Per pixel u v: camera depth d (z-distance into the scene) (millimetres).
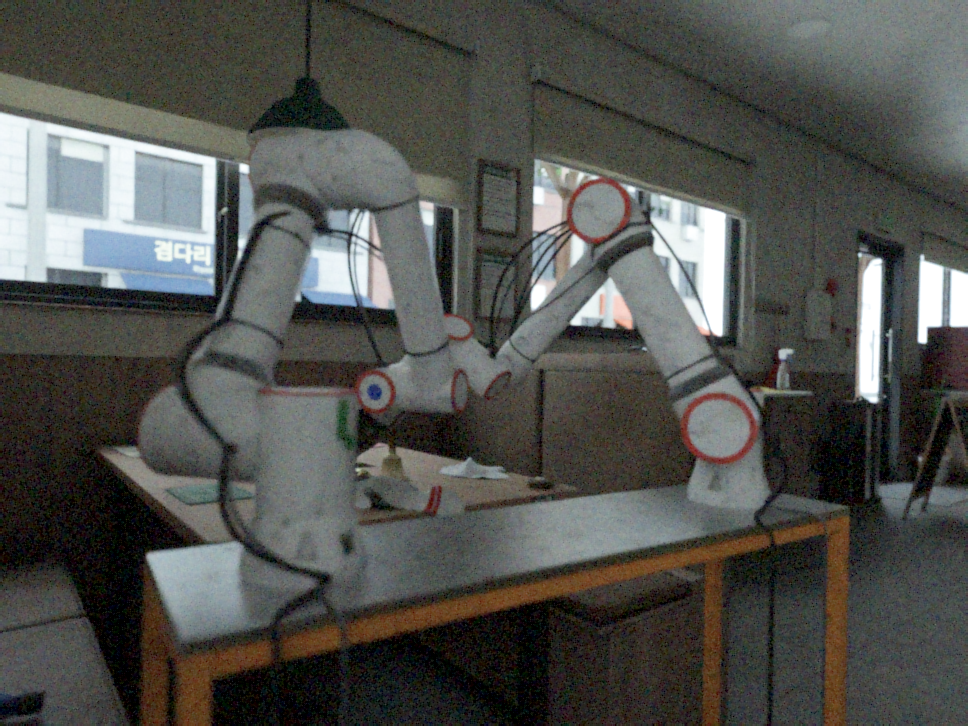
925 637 2467
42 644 1258
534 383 2283
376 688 1979
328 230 953
